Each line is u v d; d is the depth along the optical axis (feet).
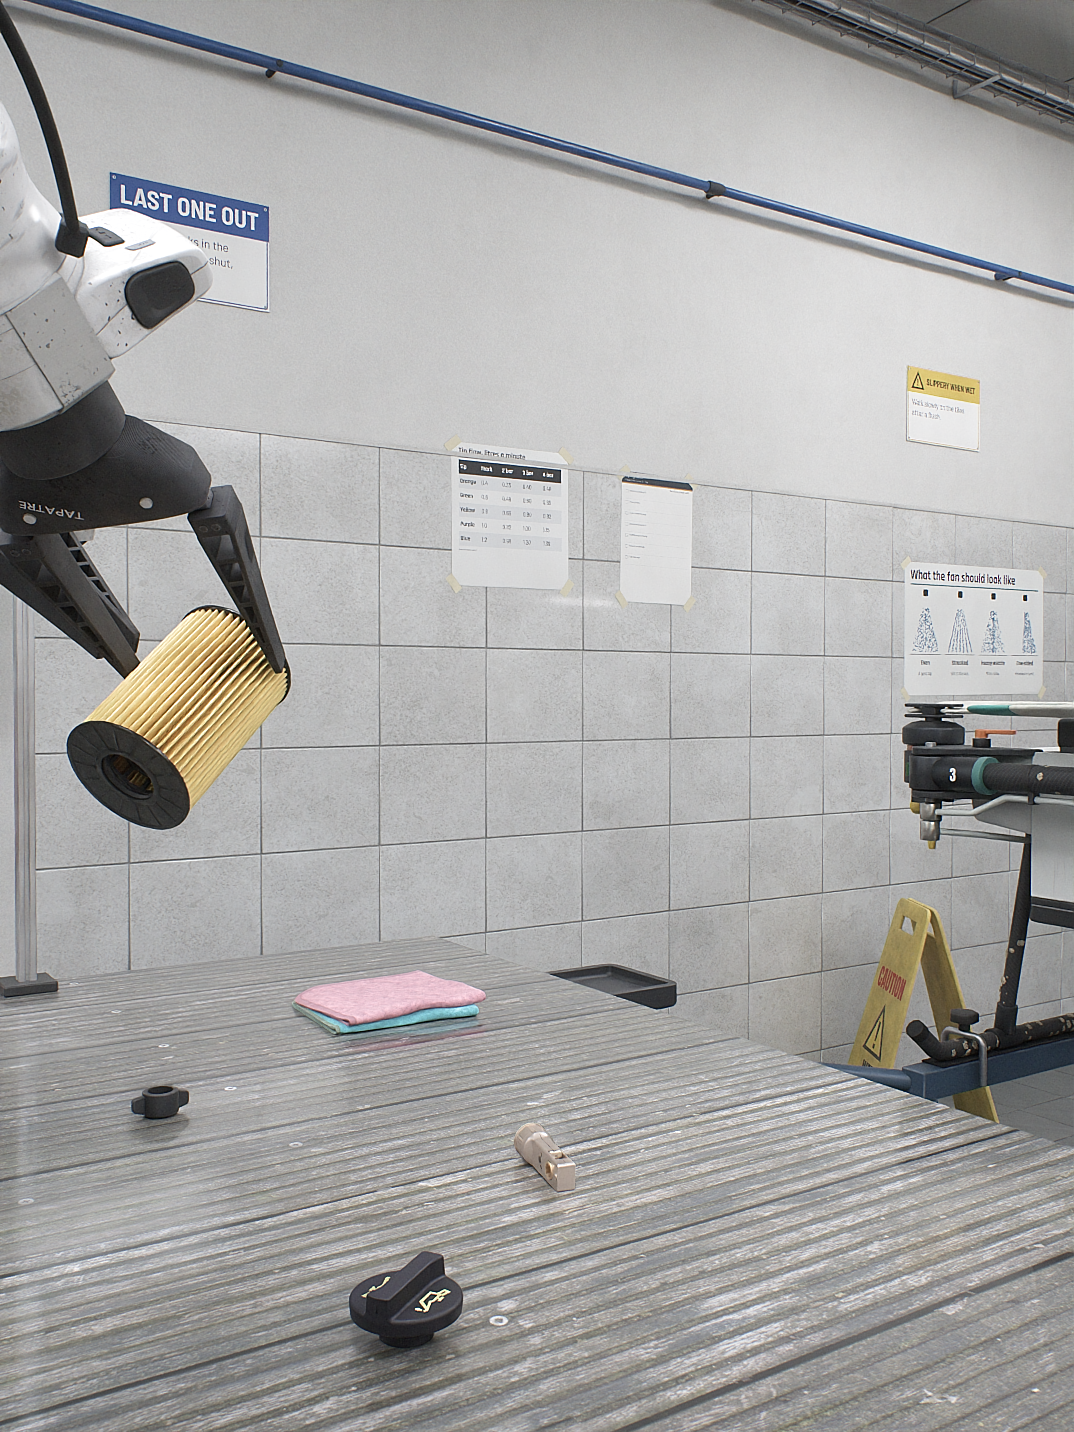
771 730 10.571
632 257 9.687
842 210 10.884
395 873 8.710
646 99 9.726
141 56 7.664
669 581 9.947
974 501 11.901
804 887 10.817
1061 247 12.526
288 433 8.216
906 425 11.371
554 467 9.337
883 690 11.290
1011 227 12.105
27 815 4.976
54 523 1.977
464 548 8.944
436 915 8.891
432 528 8.807
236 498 2.032
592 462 9.527
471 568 8.978
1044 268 12.389
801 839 10.785
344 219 8.400
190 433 7.876
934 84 11.477
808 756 10.810
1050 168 12.405
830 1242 2.728
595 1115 3.539
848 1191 3.006
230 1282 2.537
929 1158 3.220
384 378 8.583
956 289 11.699
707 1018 10.261
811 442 10.746
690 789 10.112
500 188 9.042
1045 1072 12.606
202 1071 3.938
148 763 2.124
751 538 10.413
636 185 9.692
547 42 9.229
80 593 2.167
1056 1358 2.256
